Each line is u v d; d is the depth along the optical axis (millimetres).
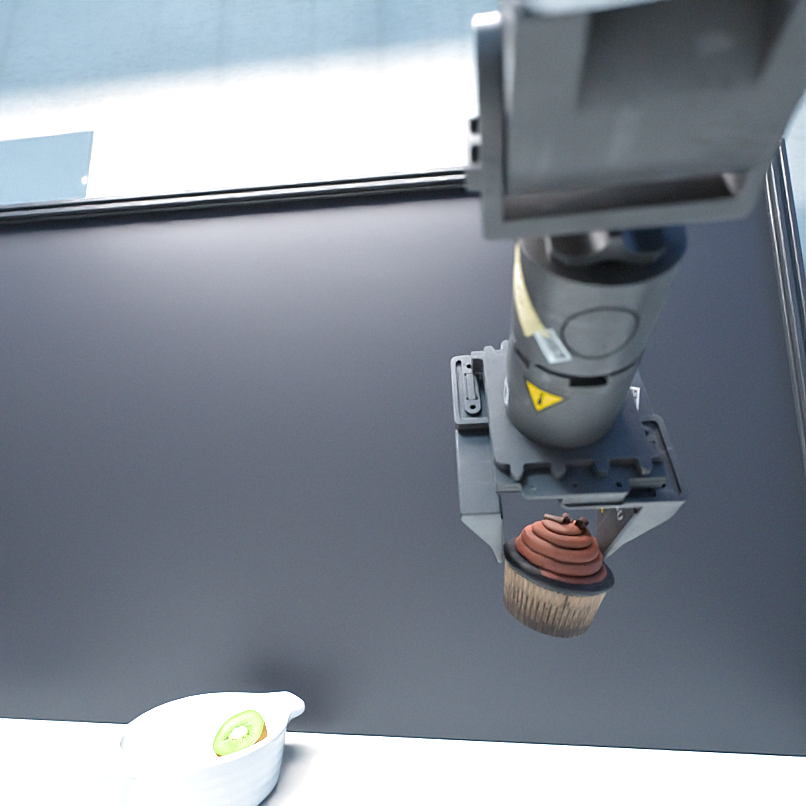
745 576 554
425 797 458
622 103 117
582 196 160
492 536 280
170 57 857
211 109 828
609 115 119
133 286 706
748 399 583
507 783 478
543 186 143
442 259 656
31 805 452
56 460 676
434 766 508
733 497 568
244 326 675
